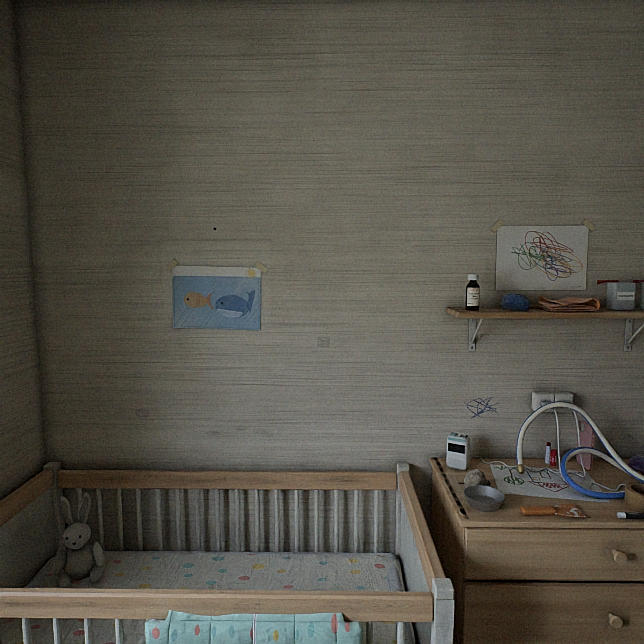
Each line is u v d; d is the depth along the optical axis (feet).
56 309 5.462
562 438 5.526
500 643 4.247
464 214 5.266
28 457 5.339
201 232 5.337
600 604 4.190
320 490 5.646
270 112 5.183
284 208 5.293
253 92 5.163
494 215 5.262
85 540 4.922
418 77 5.117
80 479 5.521
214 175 5.266
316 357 5.471
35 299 5.453
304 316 5.421
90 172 5.286
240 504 5.682
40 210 5.341
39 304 5.459
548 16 5.027
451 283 5.352
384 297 5.382
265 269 5.361
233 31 5.098
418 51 5.088
